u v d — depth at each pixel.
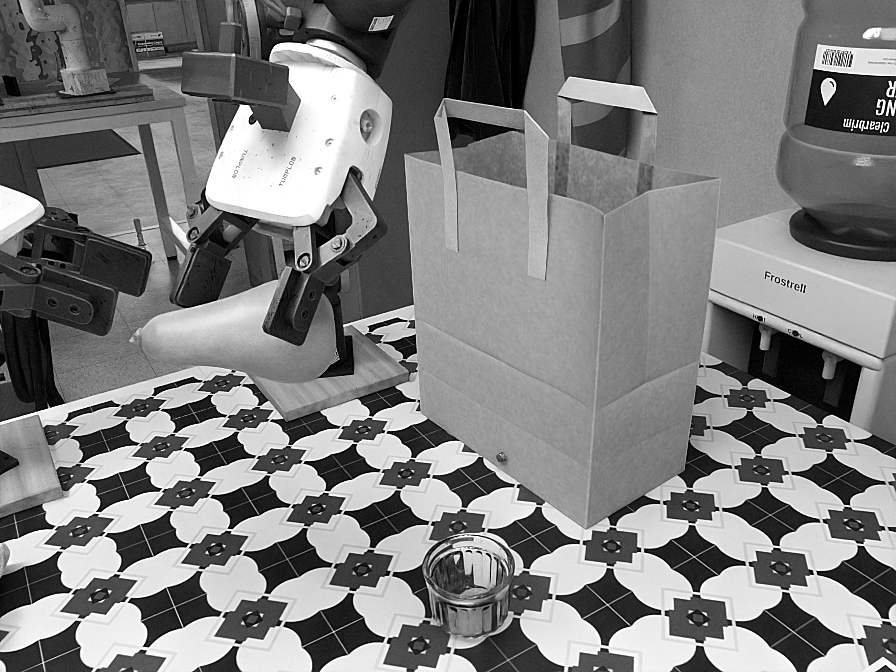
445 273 0.778
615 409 0.681
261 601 0.659
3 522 0.764
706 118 1.624
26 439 0.863
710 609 0.633
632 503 0.752
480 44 1.983
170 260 3.929
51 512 0.775
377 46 0.489
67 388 2.814
